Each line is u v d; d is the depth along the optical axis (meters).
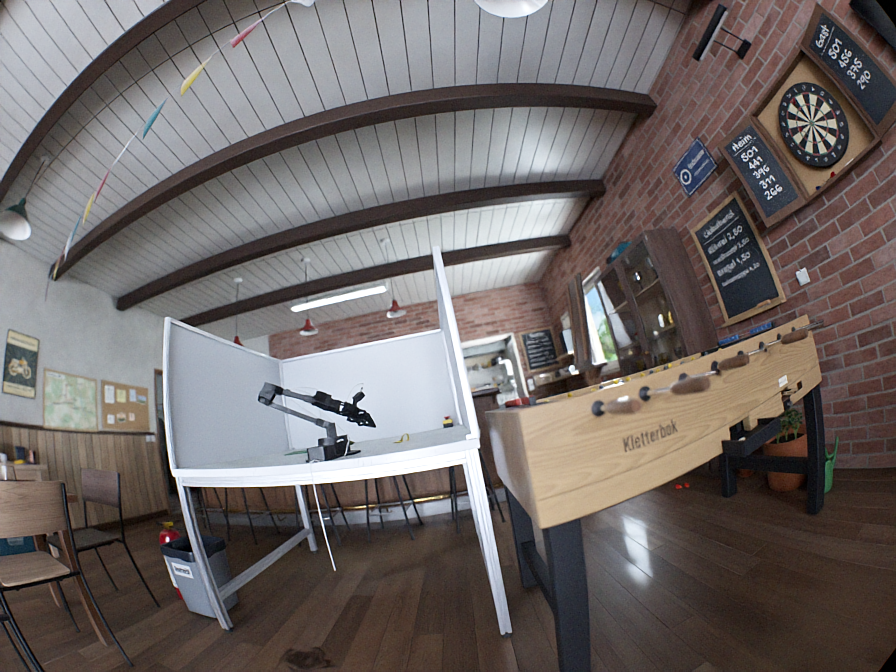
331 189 2.406
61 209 1.194
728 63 0.826
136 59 0.686
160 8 0.458
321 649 0.818
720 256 1.562
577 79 1.601
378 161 2.222
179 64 0.890
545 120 2.007
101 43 0.430
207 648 0.647
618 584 0.956
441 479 2.803
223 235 2.525
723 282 1.588
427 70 1.493
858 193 0.403
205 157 1.612
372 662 0.751
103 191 1.363
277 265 3.332
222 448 1.427
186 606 0.936
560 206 3.260
